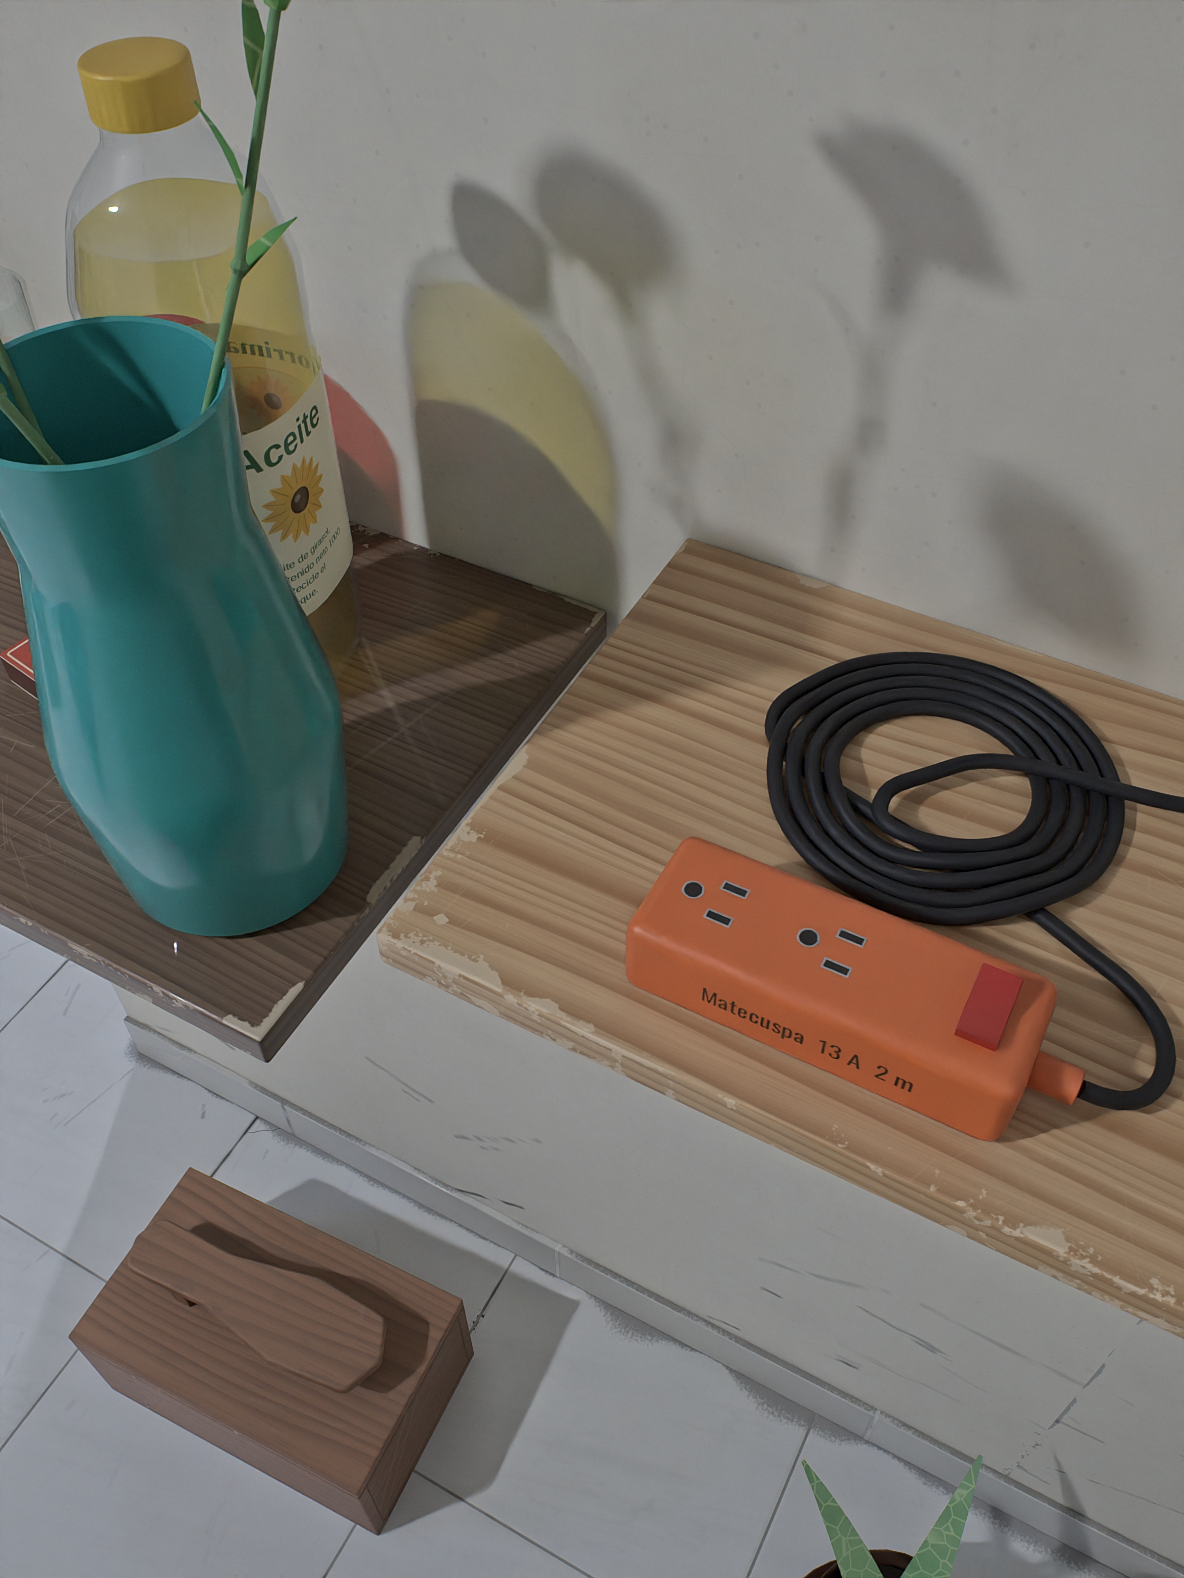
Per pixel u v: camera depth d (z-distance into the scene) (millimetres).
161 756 449
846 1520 1025
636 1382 1287
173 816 465
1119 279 441
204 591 423
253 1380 1150
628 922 466
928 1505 1215
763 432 550
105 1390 1281
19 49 602
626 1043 435
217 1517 1208
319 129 554
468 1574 1178
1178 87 395
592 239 527
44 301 715
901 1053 397
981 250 456
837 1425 1261
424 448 652
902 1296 1027
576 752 520
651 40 462
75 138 623
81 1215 1397
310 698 478
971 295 469
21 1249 1373
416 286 586
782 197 478
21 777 592
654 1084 439
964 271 464
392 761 598
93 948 532
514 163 521
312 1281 1160
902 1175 405
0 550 697
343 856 552
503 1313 1331
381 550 696
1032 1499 1157
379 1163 1381
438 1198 1366
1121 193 422
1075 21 396
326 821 517
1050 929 459
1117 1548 1141
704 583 586
